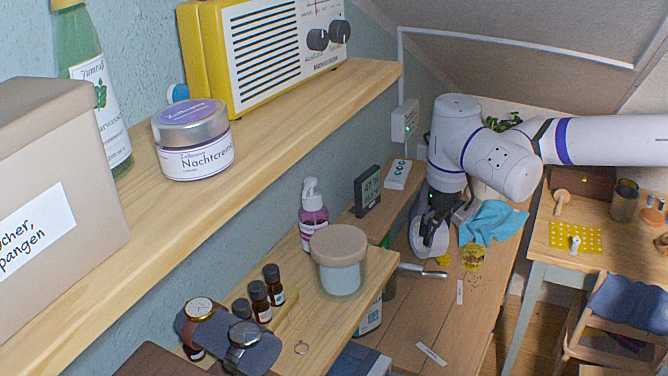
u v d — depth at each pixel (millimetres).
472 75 1438
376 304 1019
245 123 439
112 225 269
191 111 346
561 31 790
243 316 570
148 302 540
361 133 1006
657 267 1198
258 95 447
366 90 501
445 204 1009
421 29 1035
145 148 410
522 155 802
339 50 544
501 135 861
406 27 1051
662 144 640
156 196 335
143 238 291
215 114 335
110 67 420
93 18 383
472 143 861
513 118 1774
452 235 1356
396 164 1123
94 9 381
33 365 197
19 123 193
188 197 331
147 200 331
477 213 1413
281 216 787
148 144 418
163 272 284
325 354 582
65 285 243
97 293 246
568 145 818
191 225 302
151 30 455
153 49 466
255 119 445
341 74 548
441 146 918
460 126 875
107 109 333
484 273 1205
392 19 1017
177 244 291
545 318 2035
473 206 1006
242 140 407
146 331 544
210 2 375
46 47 345
